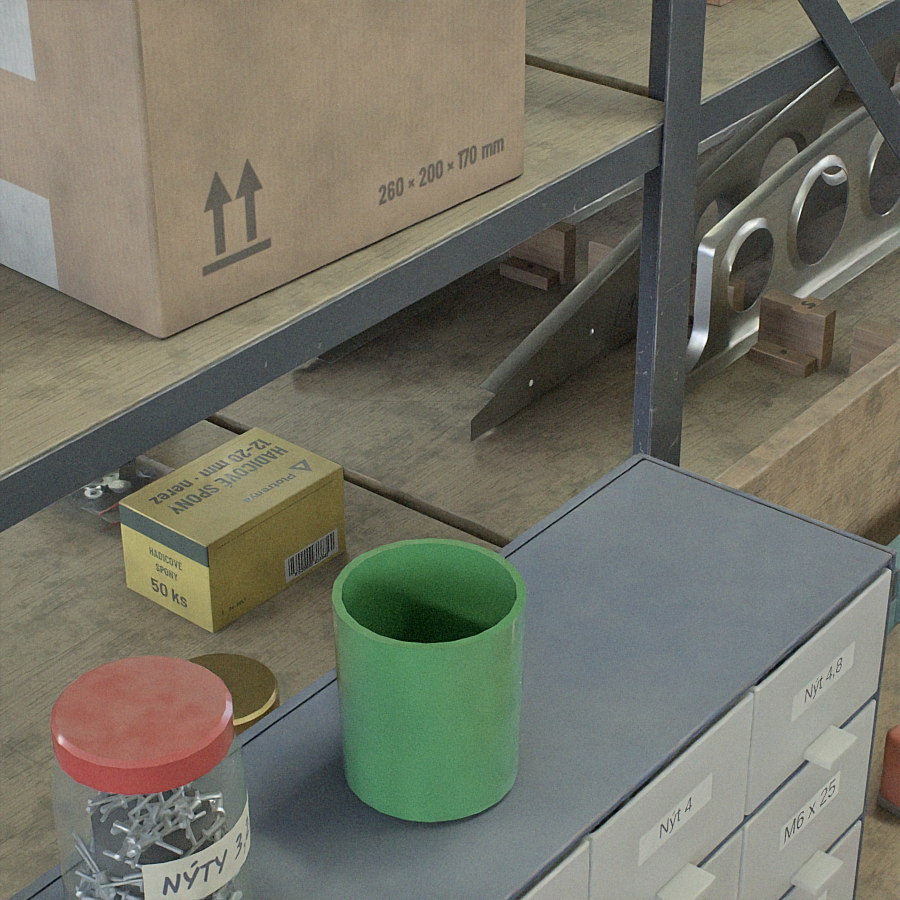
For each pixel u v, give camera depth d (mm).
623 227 1949
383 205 1074
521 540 1101
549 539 1102
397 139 1065
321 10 993
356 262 1064
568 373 1698
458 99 1090
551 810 919
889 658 1447
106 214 981
